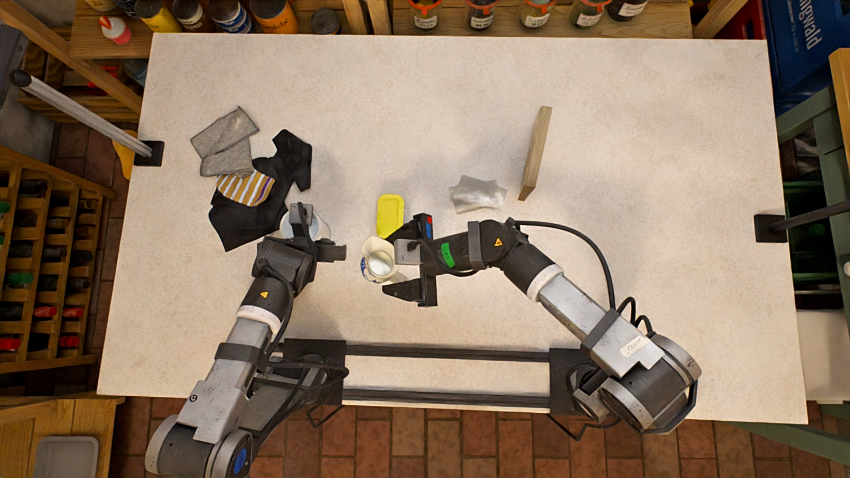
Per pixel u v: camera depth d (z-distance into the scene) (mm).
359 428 1611
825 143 1051
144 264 1000
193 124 1056
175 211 1019
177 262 998
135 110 1691
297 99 1059
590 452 1574
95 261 1750
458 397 910
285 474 1594
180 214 1018
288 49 1083
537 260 584
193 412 505
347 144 1036
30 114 1759
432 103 1047
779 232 958
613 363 504
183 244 1005
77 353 1596
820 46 1292
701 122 1019
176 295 985
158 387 951
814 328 1299
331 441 1606
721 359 927
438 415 1611
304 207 759
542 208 995
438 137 1032
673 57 1050
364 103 1052
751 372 921
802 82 1380
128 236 1012
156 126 1058
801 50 1360
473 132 1032
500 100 1044
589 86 1043
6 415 1208
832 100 1020
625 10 1248
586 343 522
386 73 1064
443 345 949
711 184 993
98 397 1394
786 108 1535
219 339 965
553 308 561
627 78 1044
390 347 932
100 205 1711
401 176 1018
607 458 1571
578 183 1003
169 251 1003
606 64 1052
